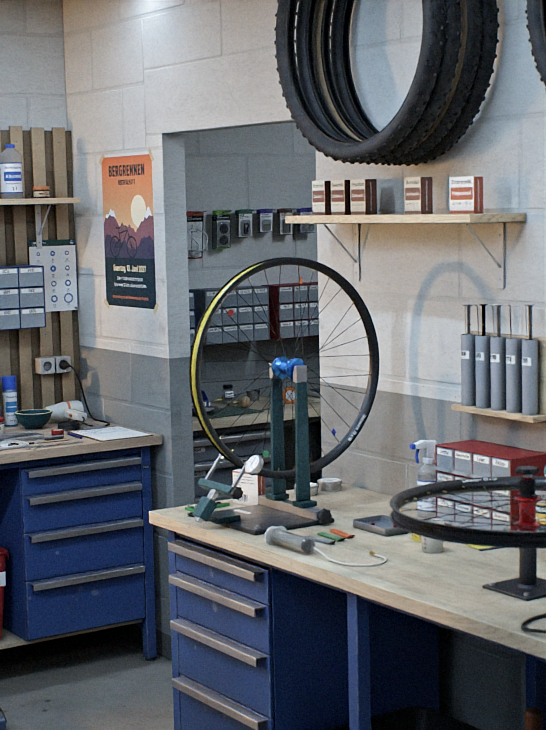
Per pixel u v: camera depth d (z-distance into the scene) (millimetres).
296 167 6848
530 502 3395
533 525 3406
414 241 4396
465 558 3759
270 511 4318
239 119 5139
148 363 5829
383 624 4224
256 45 5014
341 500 4522
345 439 4391
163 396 5750
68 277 6258
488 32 3955
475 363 4159
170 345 5693
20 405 6199
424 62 3881
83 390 6332
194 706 4386
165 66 5538
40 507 5551
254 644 4075
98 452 5671
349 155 4175
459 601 3360
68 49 6192
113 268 6010
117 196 5932
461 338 4157
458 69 3961
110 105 5922
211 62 5262
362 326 4644
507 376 4011
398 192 4441
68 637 6217
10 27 6088
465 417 4267
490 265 4127
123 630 6197
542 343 3950
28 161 6134
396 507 3418
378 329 4576
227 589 4186
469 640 4332
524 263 4013
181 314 5709
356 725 3700
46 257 6195
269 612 4006
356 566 3703
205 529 4164
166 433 5753
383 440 4600
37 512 5545
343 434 4775
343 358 4741
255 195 6738
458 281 4246
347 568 3685
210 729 4317
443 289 4304
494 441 4171
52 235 6219
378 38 4461
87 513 5661
